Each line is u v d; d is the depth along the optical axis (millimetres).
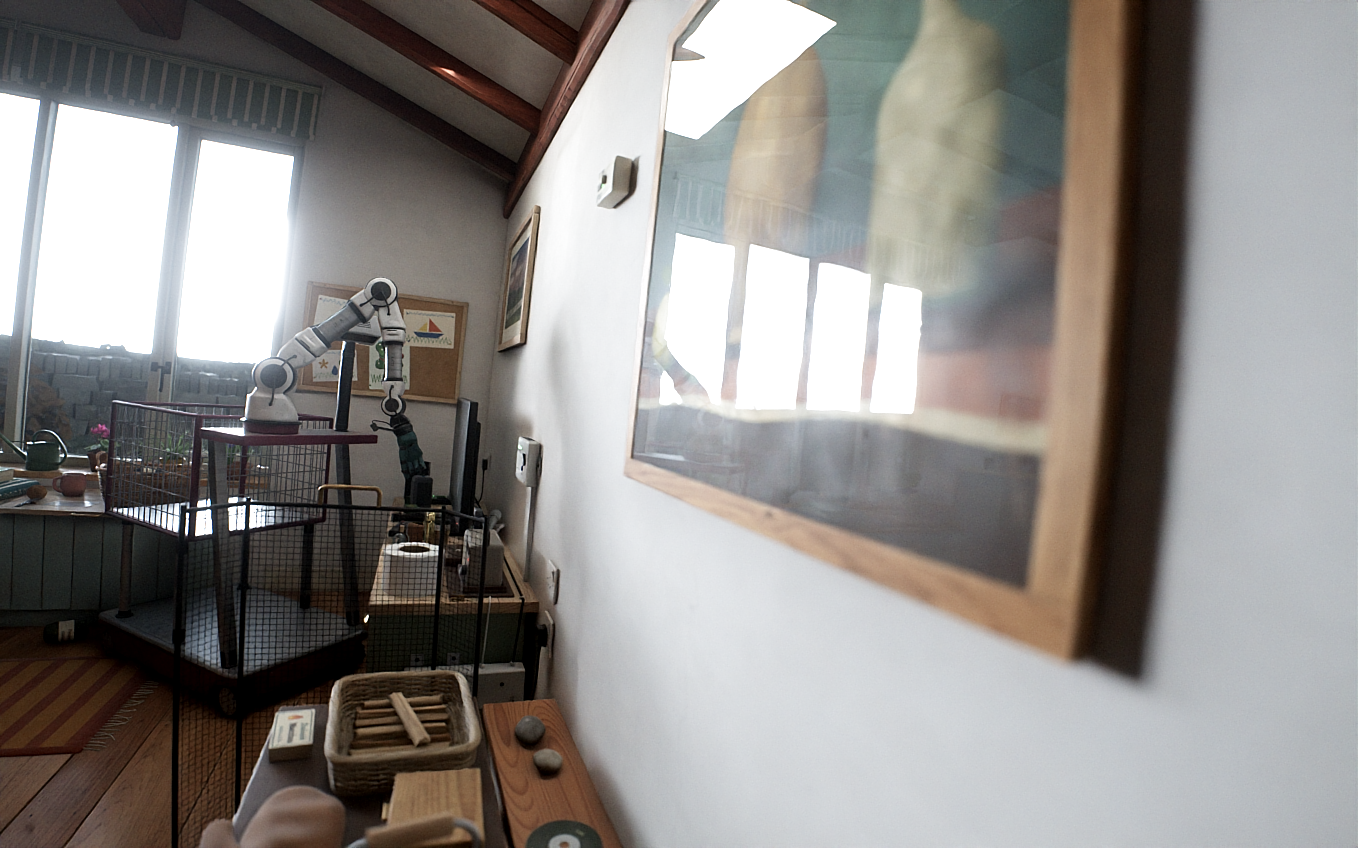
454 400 3037
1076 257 311
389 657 1442
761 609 611
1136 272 302
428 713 1089
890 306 448
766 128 643
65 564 2046
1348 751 208
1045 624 310
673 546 825
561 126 1937
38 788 1260
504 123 2480
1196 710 258
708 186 770
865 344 471
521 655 1577
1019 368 343
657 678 834
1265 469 244
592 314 1324
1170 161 288
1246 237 256
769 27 654
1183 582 270
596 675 1086
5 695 1578
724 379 685
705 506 694
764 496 587
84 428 5609
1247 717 240
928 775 397
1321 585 222
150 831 1199
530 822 929
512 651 1567
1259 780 233
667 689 801
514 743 1154
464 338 3042
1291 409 237
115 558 2112
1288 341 239
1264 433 245
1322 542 223
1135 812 276
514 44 1909
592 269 1361
